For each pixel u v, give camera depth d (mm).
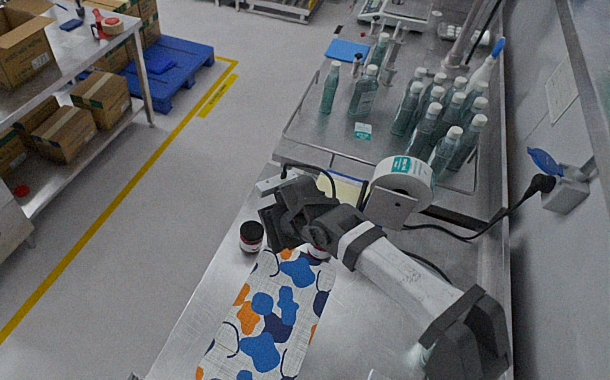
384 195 925
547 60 1293
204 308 952
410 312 527
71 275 1928
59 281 1906
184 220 2161
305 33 3632
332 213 628
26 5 1718
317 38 3569
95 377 1613
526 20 1657
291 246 785
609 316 662
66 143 2104
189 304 959
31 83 1703
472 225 1168
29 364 1646
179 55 3075
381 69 1559
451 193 1208
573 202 856
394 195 911
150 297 1852
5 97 1632
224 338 901
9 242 1806
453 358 459
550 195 881
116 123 2426
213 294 977
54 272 1938
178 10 3947
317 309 950
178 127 2701
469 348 451
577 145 940
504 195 1102
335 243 604
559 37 1262
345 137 1384
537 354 814
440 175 1213
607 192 395
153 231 2110
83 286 1889
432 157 1176
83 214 2185
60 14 2158
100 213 2191
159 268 1957
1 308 1811
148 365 1645
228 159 2490
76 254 2009
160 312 1803
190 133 2660
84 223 2143
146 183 2346
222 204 2239
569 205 865
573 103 1028
